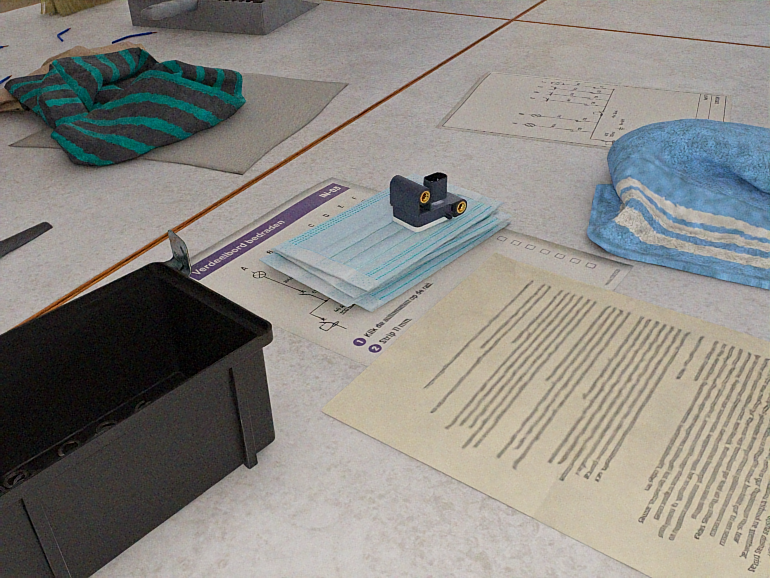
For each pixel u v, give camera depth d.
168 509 0.375
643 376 0.463
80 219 0.662
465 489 0.393
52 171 0.751
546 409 0.441
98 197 0.698
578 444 0.417
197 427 0.370
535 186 0.693
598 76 0.953
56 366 0.406
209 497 0.393
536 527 0.372
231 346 0.411
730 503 0.380
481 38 1.117
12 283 0.576
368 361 0.484
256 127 0.833
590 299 0.535
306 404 0.452
